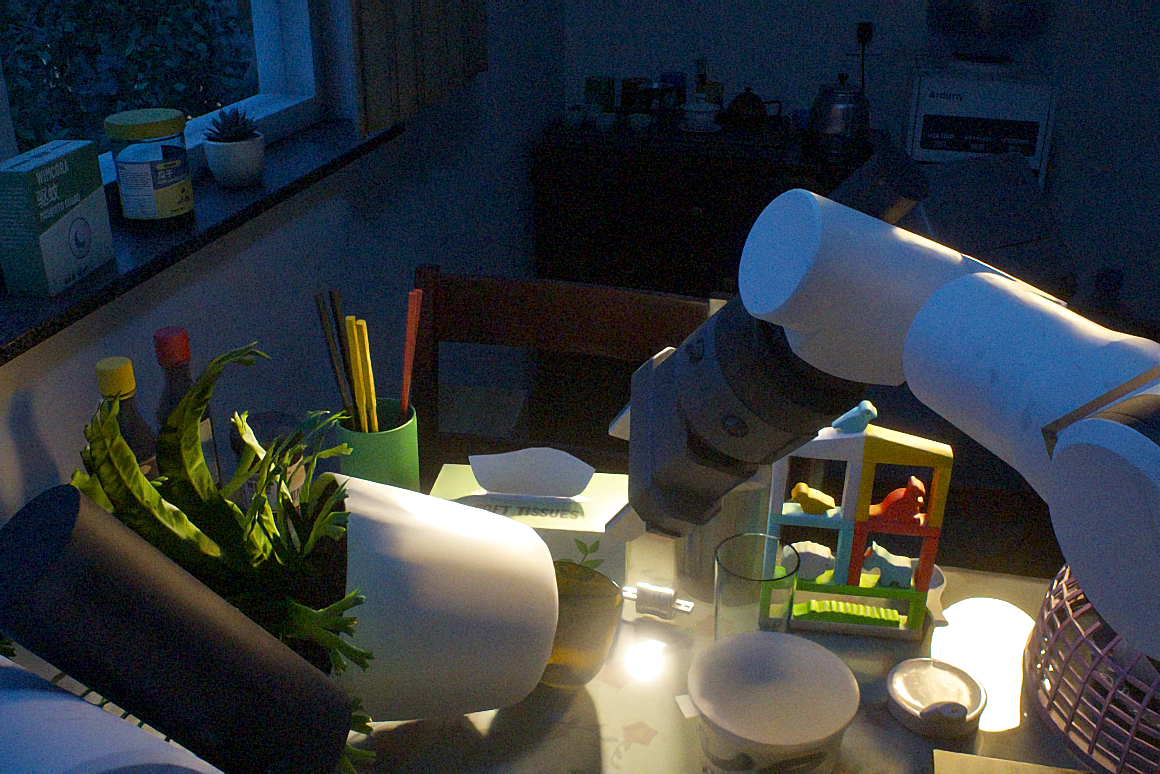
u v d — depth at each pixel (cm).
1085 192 273.4
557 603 80.5
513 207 260.6
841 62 274.8
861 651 94.9
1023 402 40.2
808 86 279.3
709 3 276.4
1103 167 269.8
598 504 102.3
